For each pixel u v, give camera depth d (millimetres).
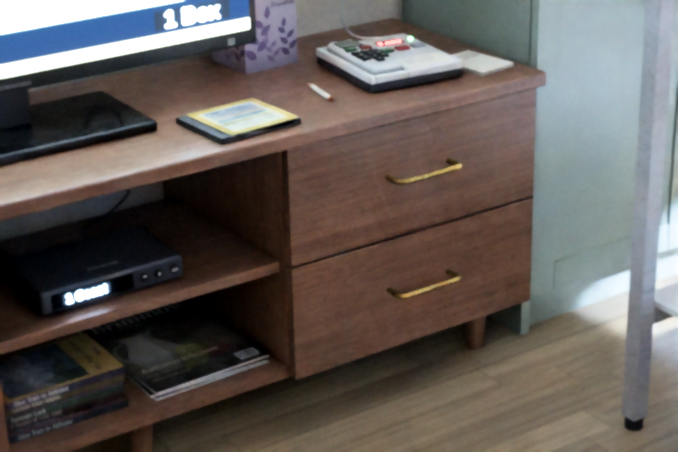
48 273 2207
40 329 2134
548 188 2626
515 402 2512
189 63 2551
